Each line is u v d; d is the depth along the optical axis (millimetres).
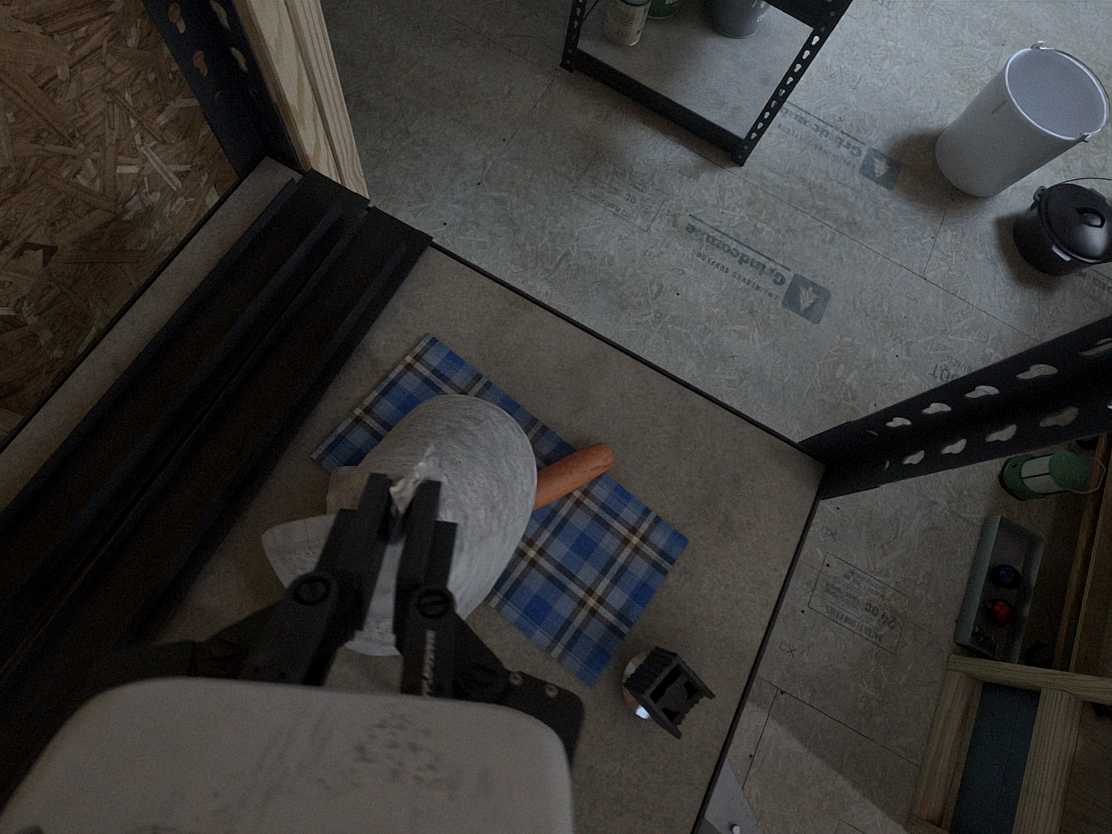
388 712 123
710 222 1673
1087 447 1605
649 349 1533
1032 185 1899
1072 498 1596
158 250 630
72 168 496
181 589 434
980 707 1340
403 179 1566
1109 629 1328
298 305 505
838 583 1433
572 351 543
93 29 455
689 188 1695
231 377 485
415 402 505
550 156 1655
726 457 536
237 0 480
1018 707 1259
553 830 111
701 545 510
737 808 1247
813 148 1806
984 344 1695
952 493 1547
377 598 229
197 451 464
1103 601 1354
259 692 121
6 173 451
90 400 469
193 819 100
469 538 245
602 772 449
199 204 650
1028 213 1777
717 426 543
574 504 501
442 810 109
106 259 575
